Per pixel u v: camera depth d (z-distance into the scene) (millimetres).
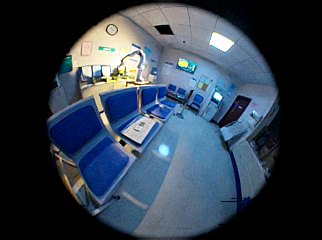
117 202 228
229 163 1031
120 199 276
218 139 1793
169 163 860
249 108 965
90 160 231
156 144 1066
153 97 1174
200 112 2855
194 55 1753
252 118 746
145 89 881
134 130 624
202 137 1602
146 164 754
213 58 1345
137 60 1548
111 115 505
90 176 152
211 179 701
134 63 1548
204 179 705
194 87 2640
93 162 237
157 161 838
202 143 1412
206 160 1036
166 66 2551
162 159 885
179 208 331
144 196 409
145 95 929
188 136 1469
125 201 281
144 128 686
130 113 790
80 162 163
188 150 1148
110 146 406
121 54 940
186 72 2395
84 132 253
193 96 2894
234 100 1853
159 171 727
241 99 1482
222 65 1388
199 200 411
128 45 866
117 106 540
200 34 536
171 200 424
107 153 349
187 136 1459
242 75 916
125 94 588
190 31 557
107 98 413
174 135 1363
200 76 2235
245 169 500
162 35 1000
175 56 2100
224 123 2401
